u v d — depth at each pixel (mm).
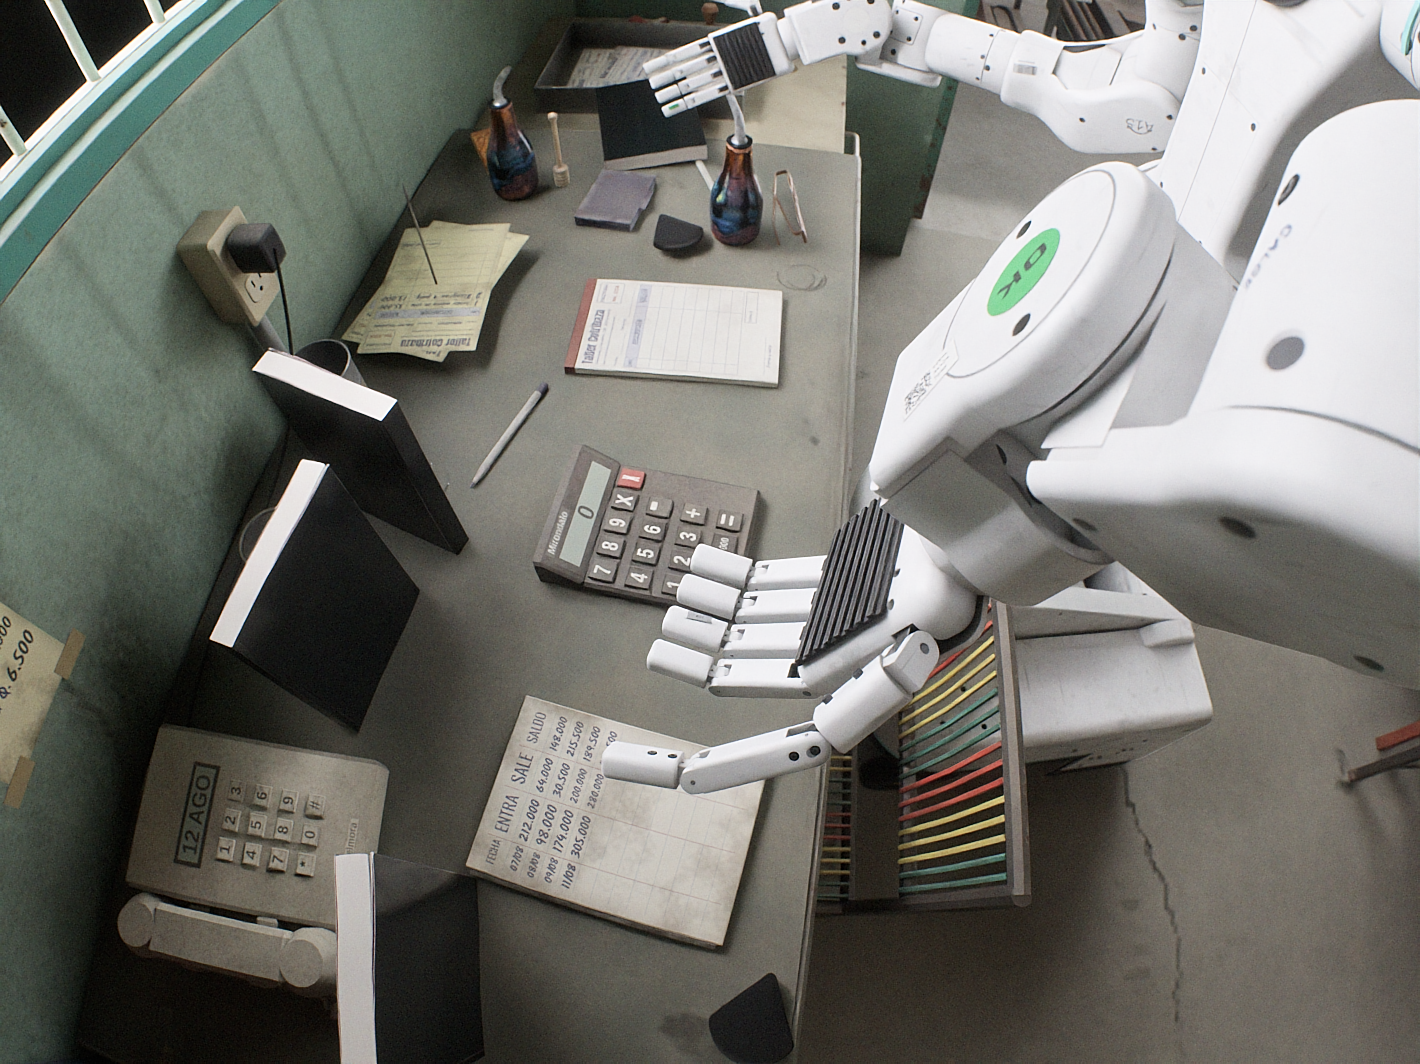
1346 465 89
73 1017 465
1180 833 1264
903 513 228
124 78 456
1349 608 108
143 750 584
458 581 678
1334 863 1214
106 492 519
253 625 441
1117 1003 1119
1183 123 468
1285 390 103
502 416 767
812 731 254
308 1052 479
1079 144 733
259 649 451
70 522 482
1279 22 333
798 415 773
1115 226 150
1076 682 1022
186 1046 468
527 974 521
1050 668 1032
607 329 813
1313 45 312
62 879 474
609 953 532
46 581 462
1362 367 93
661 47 1225
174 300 563
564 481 687
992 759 1049
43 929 446
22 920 425
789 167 982
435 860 560
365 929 350
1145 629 1054
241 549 615
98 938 510
